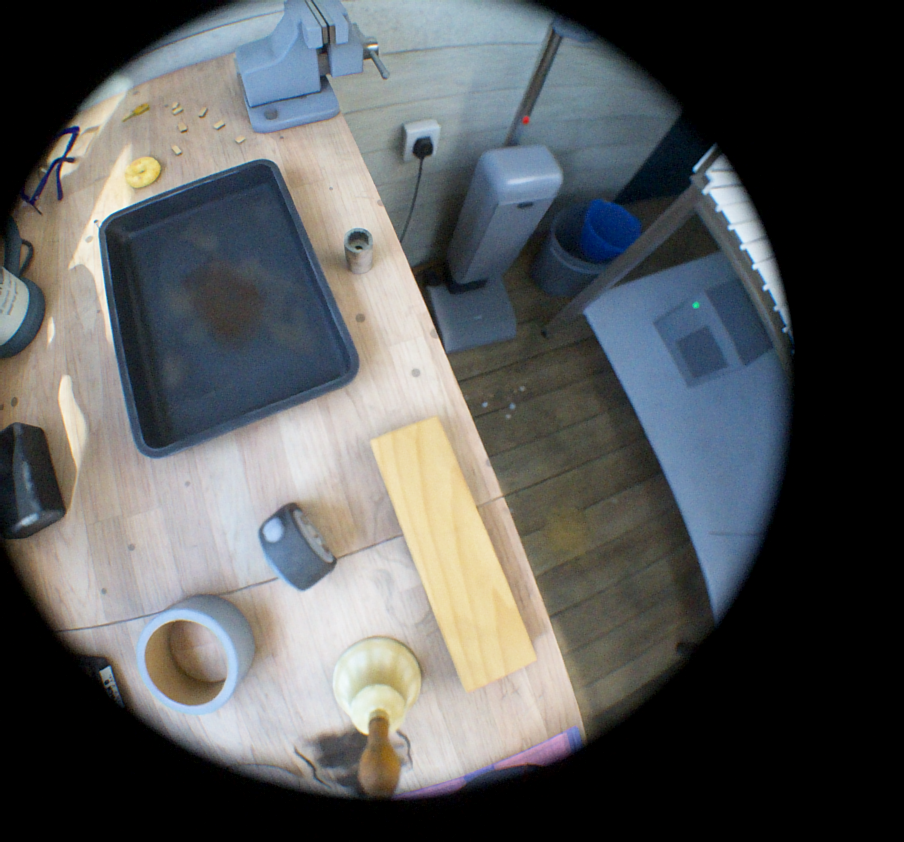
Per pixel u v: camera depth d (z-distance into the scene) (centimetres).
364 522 34.5
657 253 153.2
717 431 107.4
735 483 102.8
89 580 31.7
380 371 38.6
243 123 48.0
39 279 40.4
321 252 42.3
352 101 71.0
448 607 30.0
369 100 72.0
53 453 34.9
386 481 32.7
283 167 45.7
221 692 25.8
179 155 46.1
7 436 30.6
